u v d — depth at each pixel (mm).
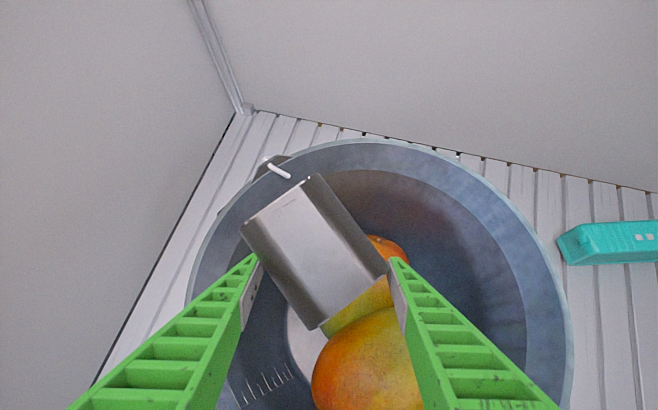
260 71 590
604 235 469
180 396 86
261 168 335
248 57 569
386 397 285
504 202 319
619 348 467
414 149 351
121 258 476
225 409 270
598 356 473
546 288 290
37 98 317
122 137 426
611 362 460
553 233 546
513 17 388
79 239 400
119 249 468
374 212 451
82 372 456
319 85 578
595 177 579
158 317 527
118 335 1369
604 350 467
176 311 518
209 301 127
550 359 269
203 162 623
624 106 445
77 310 422
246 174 623
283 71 574
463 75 476
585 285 507
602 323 483
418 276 149
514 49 421
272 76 592
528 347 292
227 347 115
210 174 627
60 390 427
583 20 369
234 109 681
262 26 503
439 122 572
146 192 493
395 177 385
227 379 294
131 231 482
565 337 265
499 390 94
